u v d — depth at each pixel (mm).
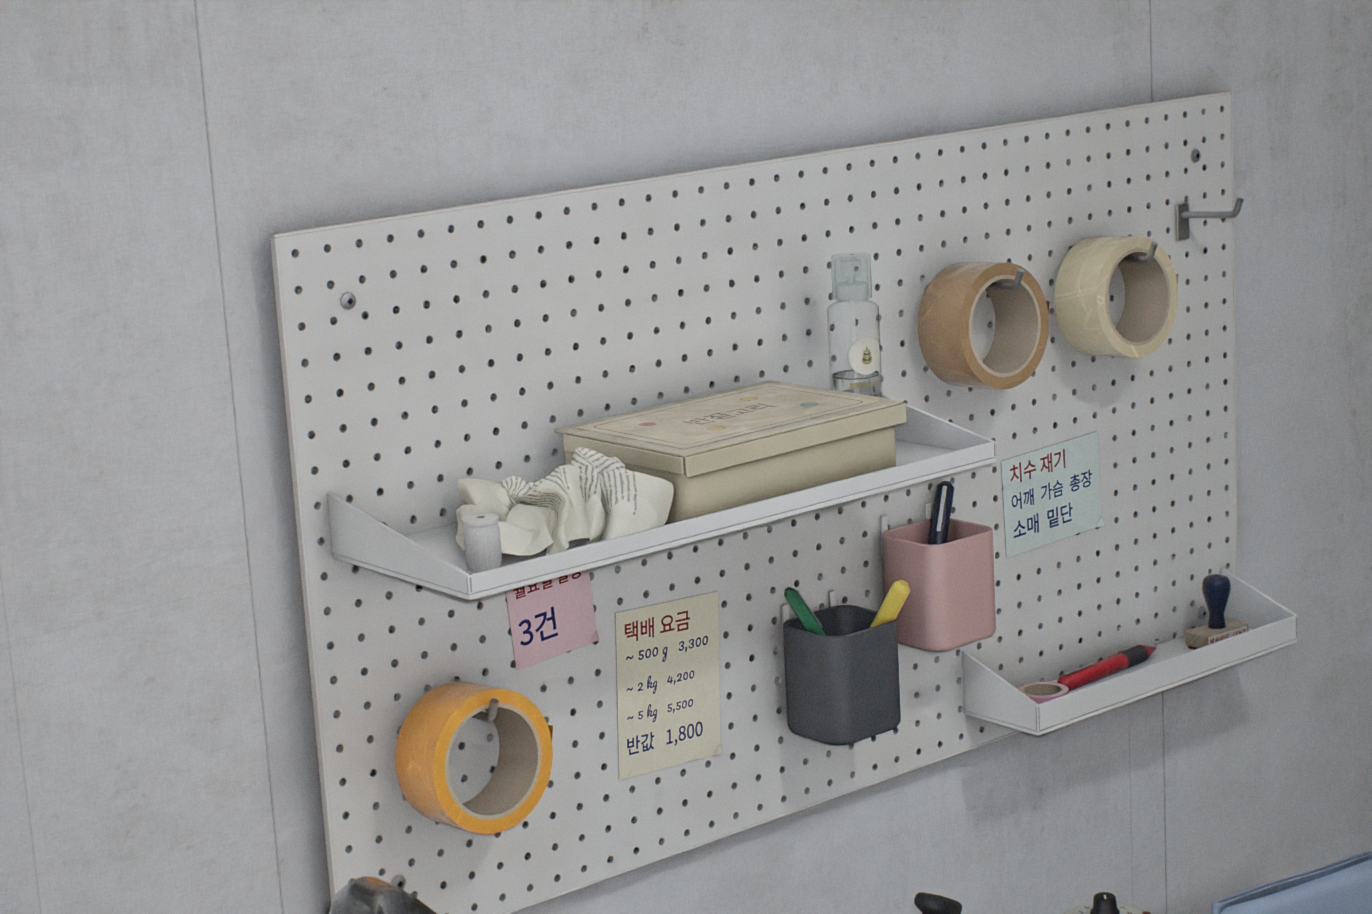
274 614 1789
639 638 1972
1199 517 2377
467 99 1833
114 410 1691
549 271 1874
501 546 1728
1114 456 2291
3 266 1629
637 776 1990
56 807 1702
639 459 1802
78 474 1681
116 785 1728
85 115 1651
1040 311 2116
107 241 1672
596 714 1956
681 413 1900
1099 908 2231
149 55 1673
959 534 2140
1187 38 2309
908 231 2095
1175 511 2354
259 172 1736
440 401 1828
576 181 1903
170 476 1723
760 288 2003
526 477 1885
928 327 2087
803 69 2028
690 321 1963
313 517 1775
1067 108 2223
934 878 2245
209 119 1707
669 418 1886
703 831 2040
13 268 1634
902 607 2101
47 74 1631
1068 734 2332
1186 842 2460
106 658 1711
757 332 2007
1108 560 2304
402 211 1811
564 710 1936
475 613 1872
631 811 1991
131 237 1682
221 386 1739
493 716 1814
